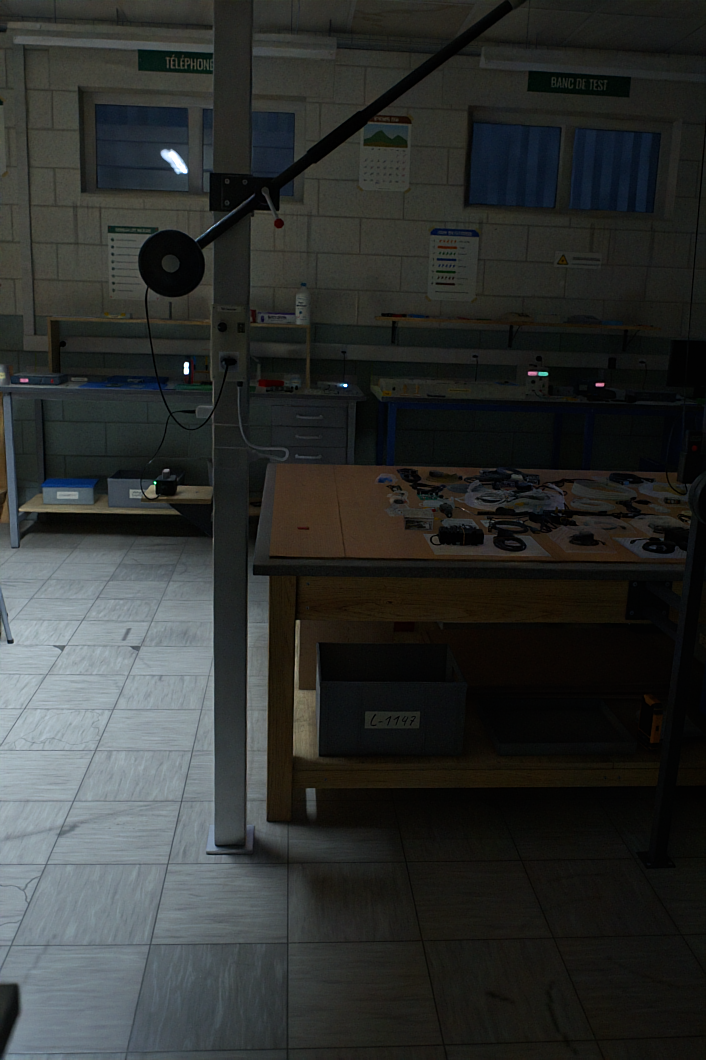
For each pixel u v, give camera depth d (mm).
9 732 2927
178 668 3492
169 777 2688
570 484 3441
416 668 2780
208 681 3383
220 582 2171
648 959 1987
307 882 2220
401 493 3104
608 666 3095
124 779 2667
